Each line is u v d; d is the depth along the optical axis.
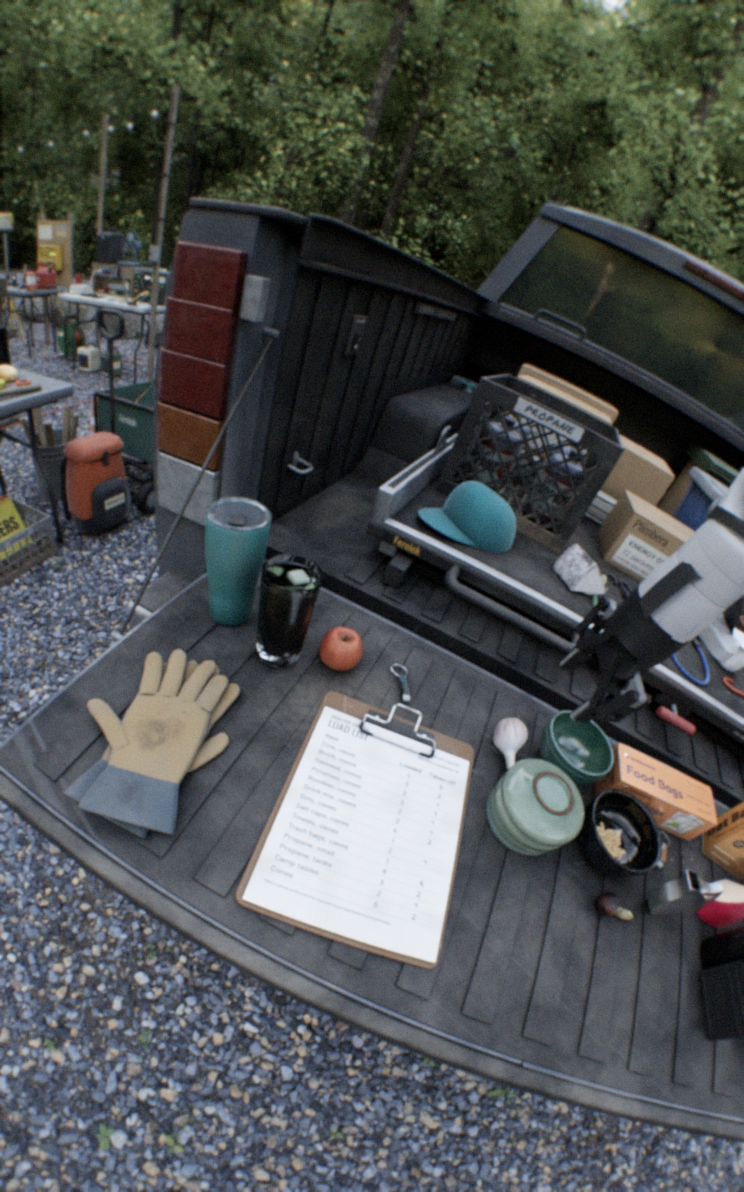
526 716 0.726
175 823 0.457
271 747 0.558
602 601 0.467
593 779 0.590
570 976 0.460
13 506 1.635
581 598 0.859
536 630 0.745
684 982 0.478
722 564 0.299
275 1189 0.700
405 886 0.480
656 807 0.612
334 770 0.552
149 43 4.847
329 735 0.583
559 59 11.236
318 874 0.462
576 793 0.553
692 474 1.129
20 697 1.306
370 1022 0.384
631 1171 0.840
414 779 0.576
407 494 0.860
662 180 4.345
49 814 0.418
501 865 0.538
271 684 0.617
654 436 1.461
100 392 1.790
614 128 6.762
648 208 5.184
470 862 0.526
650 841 0.567
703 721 0.847
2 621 1.473
